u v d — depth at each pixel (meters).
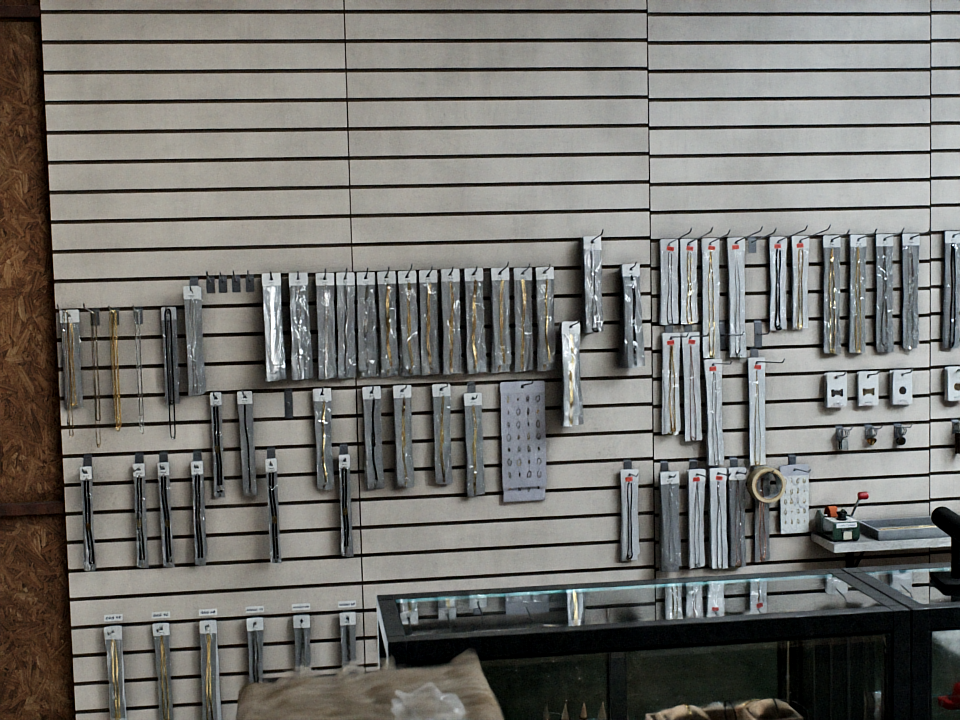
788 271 3.983
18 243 3.723
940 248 4.041
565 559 3.959
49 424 3.771
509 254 3.868
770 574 2.943
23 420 3.761
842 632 2.624
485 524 3.919
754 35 3.915
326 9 3.747
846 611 2.635
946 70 4.001
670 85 3.893
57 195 3.688
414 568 3.901
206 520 3.810
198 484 3.762
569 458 3.938
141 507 3.757
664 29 3.879
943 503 4.105
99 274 3.719
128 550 3.787
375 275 3.821
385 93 3.786
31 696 3.822
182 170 3.728
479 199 3.844
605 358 3.929
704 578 2.922
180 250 3.755
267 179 3.761
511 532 3.931
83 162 3.702
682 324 3.965
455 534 3.909
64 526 3.798
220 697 3.854
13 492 3.772
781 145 3.951
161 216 3.730
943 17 3.988
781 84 3.937
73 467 3.750
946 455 4.094
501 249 3.864
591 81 3.862
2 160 3.700
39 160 3.713
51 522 3.792
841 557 4.087
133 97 3.695
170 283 3.747
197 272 3.754
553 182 3.881
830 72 3.954
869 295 4.023
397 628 2.593
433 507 3.895
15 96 3.692
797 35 3.933
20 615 3.800
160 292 3.745
